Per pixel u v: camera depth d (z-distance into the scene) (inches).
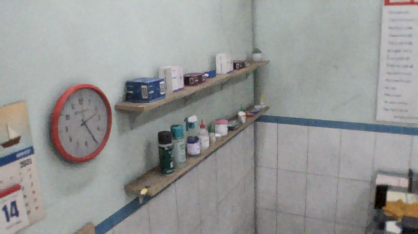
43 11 43.27
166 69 63.00
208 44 83.87
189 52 76.34
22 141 42.05
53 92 45.84
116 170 58.31
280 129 113.77
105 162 55.82
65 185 48.84
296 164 114.25
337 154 107.24
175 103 72.99
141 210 65.34
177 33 71.48
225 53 85.98
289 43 105.51
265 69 111.02
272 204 121.98
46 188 45.95
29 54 42.10
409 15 88.47
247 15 104.57
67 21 46.81
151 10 63.17
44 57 44.10
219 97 91.64
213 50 86.46
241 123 92.17
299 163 113.68
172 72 63.02
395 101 95.39
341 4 96.04
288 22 104.04
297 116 110.10
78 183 51.01
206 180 88.73
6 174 40.42
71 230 50.34
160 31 66.20
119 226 59.99
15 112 40.86
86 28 49.96
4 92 39.58
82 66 49.96
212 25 84.92
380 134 99.94
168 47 69.03
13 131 40.83
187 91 65.10
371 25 93.89
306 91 106.83
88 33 50.39
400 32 90.51
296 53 105.31
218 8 87.07
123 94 58.41
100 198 55.37
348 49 98.25
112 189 57.76
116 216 59.12
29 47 42.01
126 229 61.76
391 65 93.59
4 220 39.84
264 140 117.32
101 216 55.84
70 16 47.18
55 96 46.19
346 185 108.31
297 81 107.33
